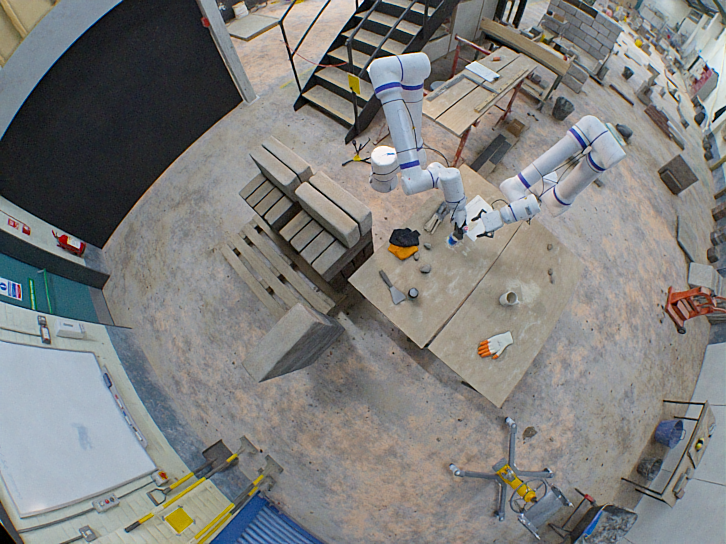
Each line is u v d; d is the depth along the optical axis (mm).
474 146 2788
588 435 1830
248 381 2092
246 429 1956
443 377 2099
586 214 2538
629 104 3312
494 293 1553
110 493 651
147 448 1259
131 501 743
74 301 1710
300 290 2189
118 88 1560
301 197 1476
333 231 1533
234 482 1620
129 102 1787
